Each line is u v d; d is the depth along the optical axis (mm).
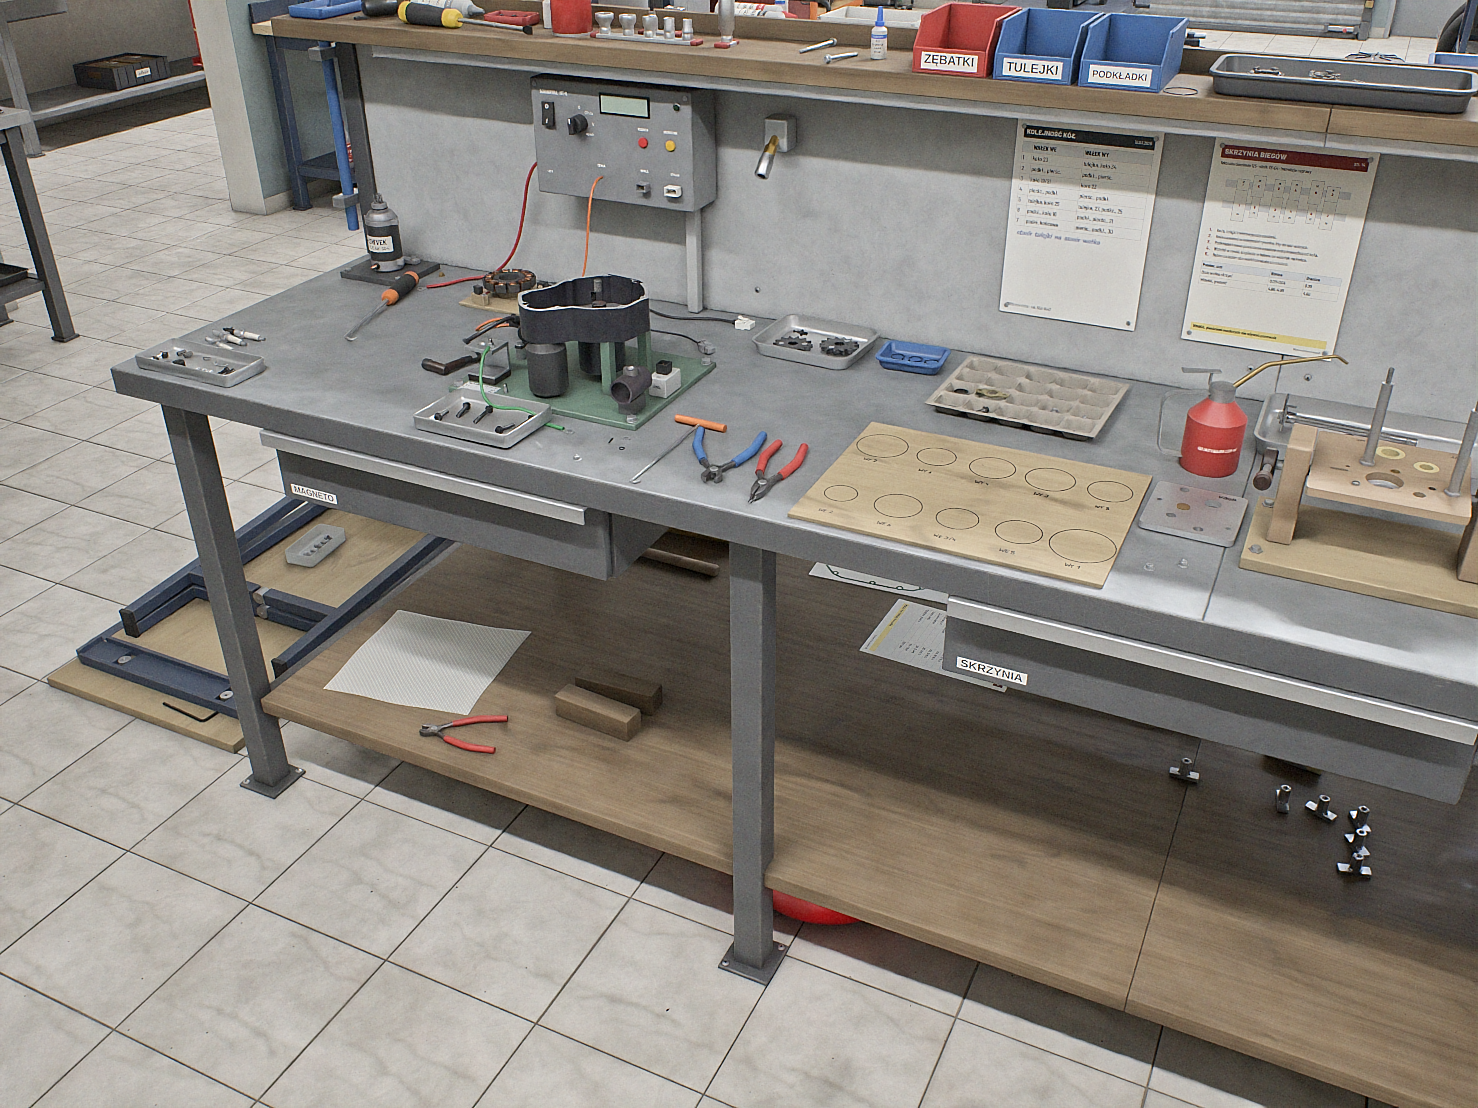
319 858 2418
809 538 1656
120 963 2208
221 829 2486
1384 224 1786
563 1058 2040
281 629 3021
